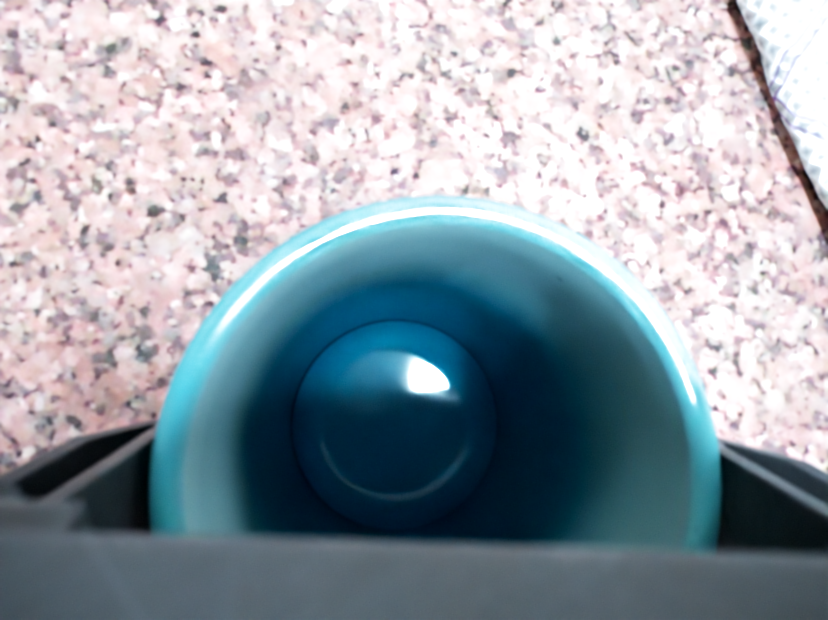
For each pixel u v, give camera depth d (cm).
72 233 19.1
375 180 20.3
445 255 10.2
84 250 19.1
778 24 20.9
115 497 7.5
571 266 9.0
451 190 20.6
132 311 19.0
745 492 8.2
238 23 20.4
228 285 19.4
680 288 21.1
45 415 18.4
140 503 8.2
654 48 22.0
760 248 21.6
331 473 17.2
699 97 22.0
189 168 19.7
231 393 9.5
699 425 8.7
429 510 17.1
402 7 21.1
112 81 19.7
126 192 19.4
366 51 20.8
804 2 20.5
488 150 20.9
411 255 10.2
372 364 17.7
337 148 20.3
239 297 8.2
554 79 21.4
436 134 20.7
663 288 21.0
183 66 20.1
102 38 19.9
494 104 21.1
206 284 19.4
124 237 19.2
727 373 20.9
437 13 21.2
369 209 8.6
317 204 20.0
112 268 19.1
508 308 12.2
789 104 21.3
